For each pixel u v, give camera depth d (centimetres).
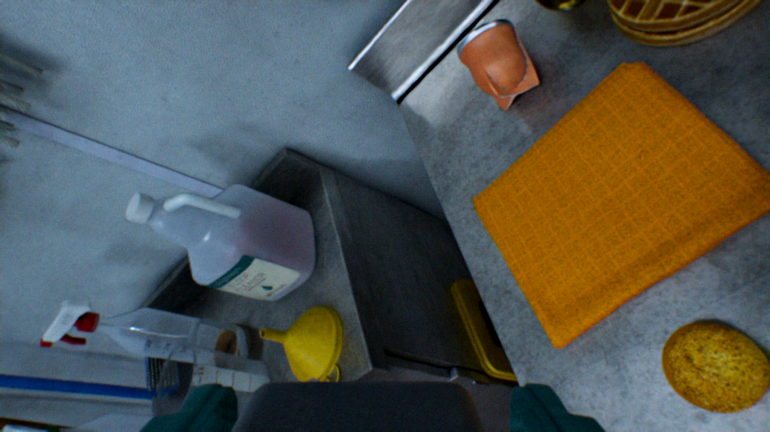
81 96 88.3
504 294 69.3
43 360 135.4
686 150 57.9
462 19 90.1
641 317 57.1
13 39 79.9
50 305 121.9
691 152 57.5
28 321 124.0
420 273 109.0
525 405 15.6
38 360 134.9
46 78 85.0
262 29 86.9
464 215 77.9
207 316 121.5
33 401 146.9
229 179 107.7
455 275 118.7
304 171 107.3
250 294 99.1
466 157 81.2
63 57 83.2
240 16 84.6
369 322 88.1
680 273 55.8
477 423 7.1
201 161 102.9
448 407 7.4
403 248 110.7
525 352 64.9
